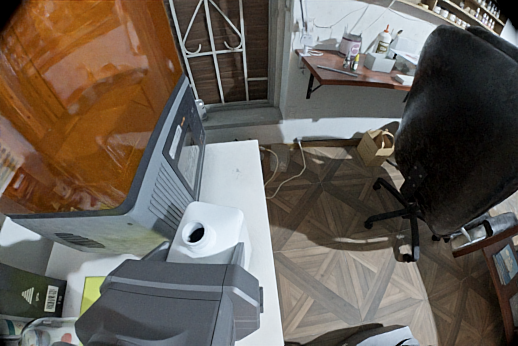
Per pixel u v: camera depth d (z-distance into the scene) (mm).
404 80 598
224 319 78
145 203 176
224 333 71
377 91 1068
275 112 1281
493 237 613
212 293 91
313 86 1035
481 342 519
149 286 92
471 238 431
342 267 944
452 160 407
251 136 1353
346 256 978
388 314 770
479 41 205
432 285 818
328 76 613
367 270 922
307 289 887
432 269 874
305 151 1478
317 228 1088
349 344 630
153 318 70
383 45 651
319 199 1208
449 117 377
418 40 738
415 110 531
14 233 240
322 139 1445
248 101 1307
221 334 69
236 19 843
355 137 1450
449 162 422
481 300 680
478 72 234
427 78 414
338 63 709
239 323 98
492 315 592
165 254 165
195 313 77
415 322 717
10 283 149
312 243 1034
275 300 284
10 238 227
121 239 214
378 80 618
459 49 263
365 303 820
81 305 257
